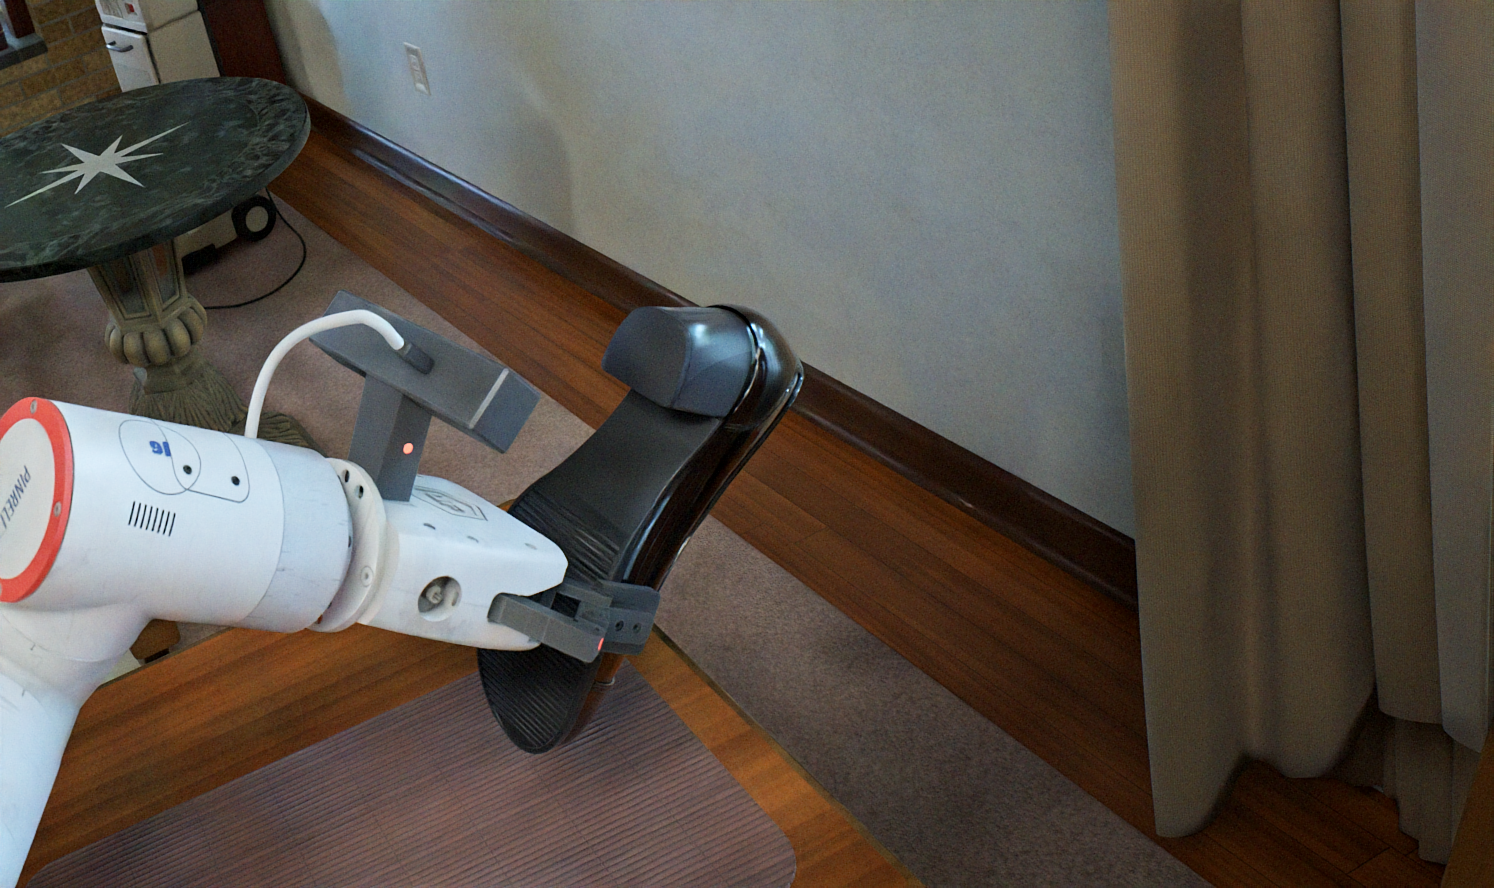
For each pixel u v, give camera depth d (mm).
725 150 2181
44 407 565
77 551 537
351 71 3570
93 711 973
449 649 927
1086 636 1696
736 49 2058
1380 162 998
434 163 3291
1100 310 1611
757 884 711
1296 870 1381
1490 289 895
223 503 571
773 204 2118
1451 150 894
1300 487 1149
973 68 1651
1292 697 1235
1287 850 1401
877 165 1870
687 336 668
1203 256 1129
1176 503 1200
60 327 3266
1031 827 1488
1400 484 1086
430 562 609
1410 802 1340
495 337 2695
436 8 2960
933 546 1896
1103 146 1521
